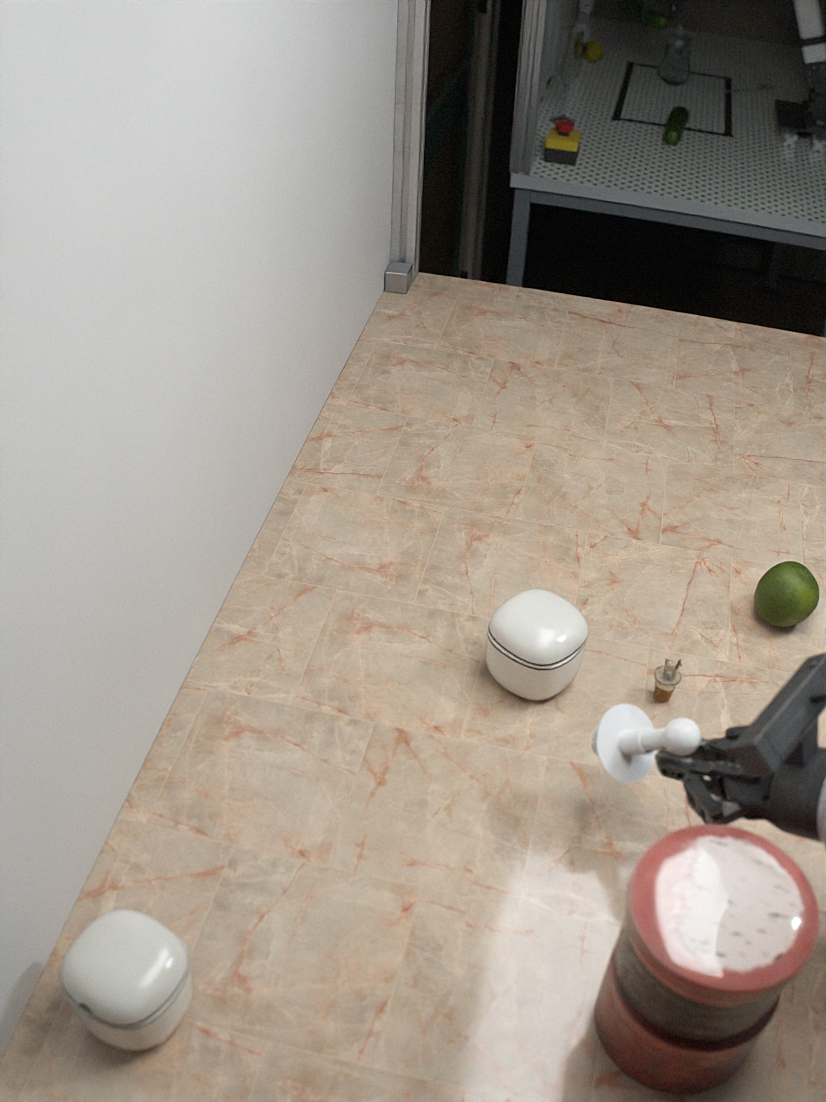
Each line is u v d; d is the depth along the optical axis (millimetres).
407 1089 868
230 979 934
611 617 1278
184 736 1129
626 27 3175
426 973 947
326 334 1508
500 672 1165
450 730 1149
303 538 1359
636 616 1281
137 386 930
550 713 1170
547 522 1397
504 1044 900
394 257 1810
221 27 946
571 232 3820
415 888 1010
